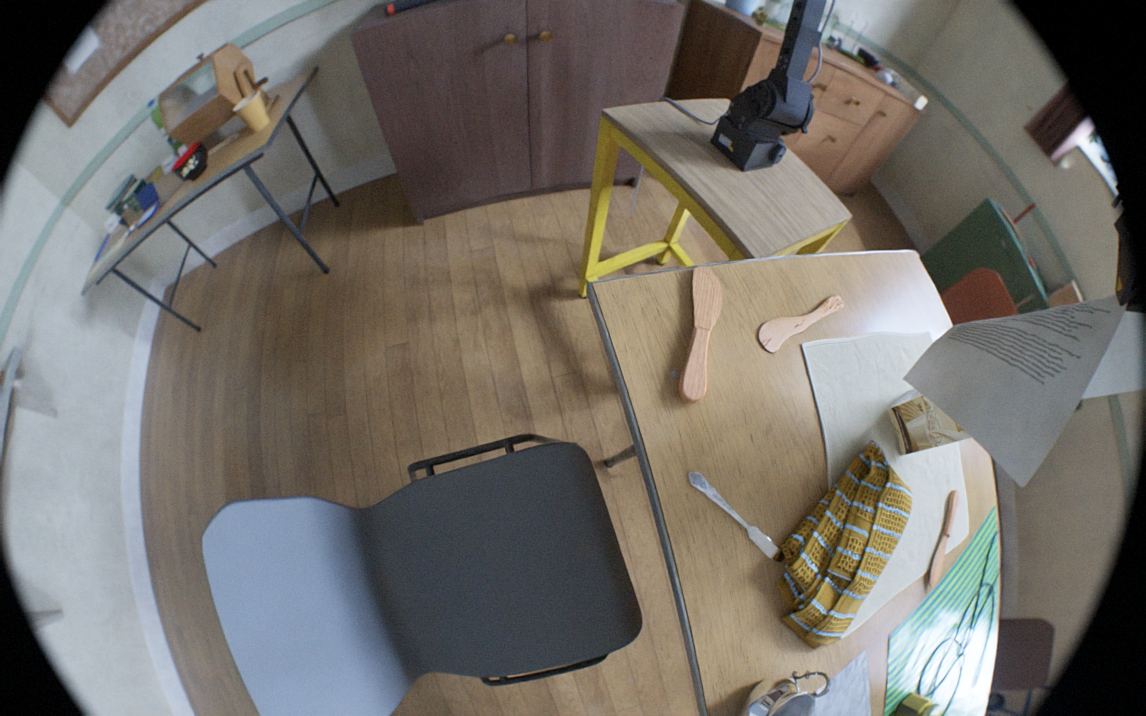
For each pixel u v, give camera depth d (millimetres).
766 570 282
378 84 650
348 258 1236
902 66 811
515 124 940
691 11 812
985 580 228
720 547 292
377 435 1022
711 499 306
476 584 521
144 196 463
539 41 662
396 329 1138
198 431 970
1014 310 403
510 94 824
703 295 369
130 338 924
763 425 331
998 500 903
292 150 1038
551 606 510
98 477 574
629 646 835
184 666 554
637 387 341
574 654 478
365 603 431
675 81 1174
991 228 695
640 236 1289
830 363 356
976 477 301
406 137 863
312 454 988
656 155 492
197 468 919
